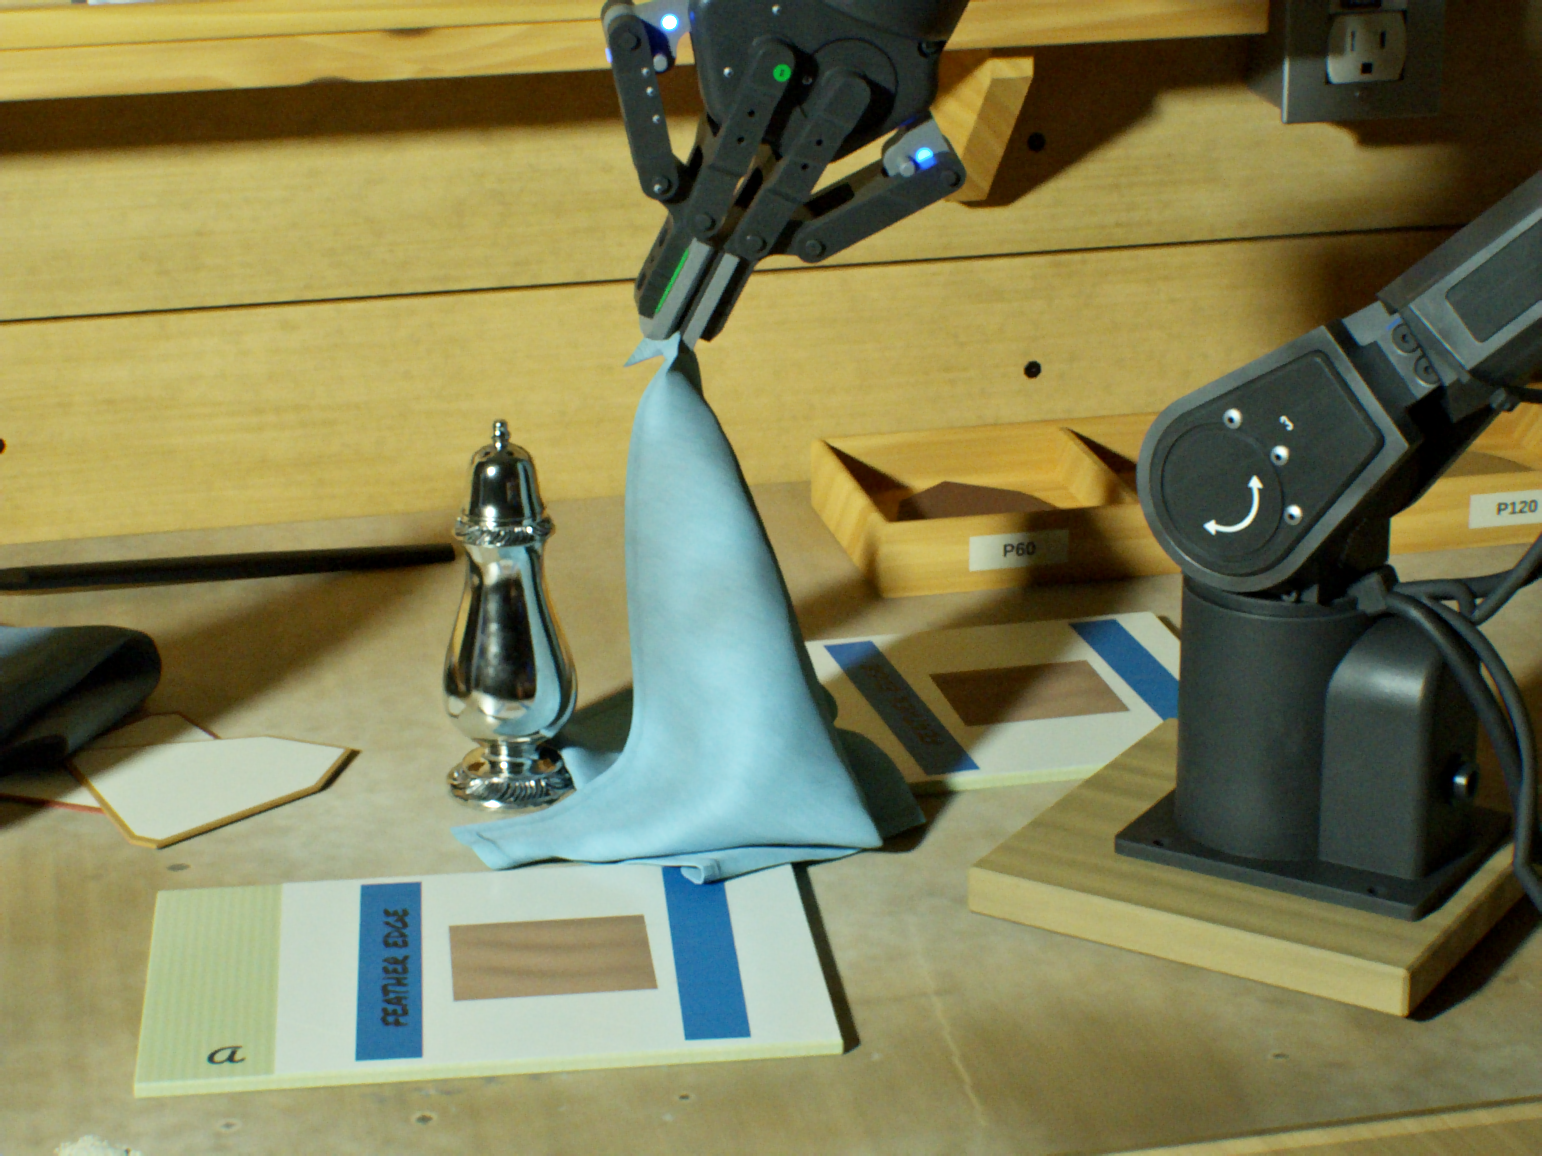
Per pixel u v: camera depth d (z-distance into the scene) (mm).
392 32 1291
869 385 1485
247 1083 968
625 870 1095
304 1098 966
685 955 1037
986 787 1166
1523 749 1020
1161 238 1492
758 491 1472
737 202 1102
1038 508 1413
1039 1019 1006
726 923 1058
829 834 1096
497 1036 989
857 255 1465
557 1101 963
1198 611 1041
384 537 1421
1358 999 998
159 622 1328
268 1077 968
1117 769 1129
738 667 1091
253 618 1332
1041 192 1474
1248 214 1498
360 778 1180
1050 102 1461
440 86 1403
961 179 1089
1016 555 1349
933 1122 949
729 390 1472
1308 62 1424
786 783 1089
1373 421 973
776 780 1087
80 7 1266
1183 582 1053
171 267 1403
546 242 1433
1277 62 1436
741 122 1064
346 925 1059
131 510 1432
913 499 1426
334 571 1382
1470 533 1390
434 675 1272
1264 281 1509
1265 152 1490
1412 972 990
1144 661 1263
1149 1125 946
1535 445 1486
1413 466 1040
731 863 1085
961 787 1164
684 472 1099
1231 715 1040
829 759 1099
